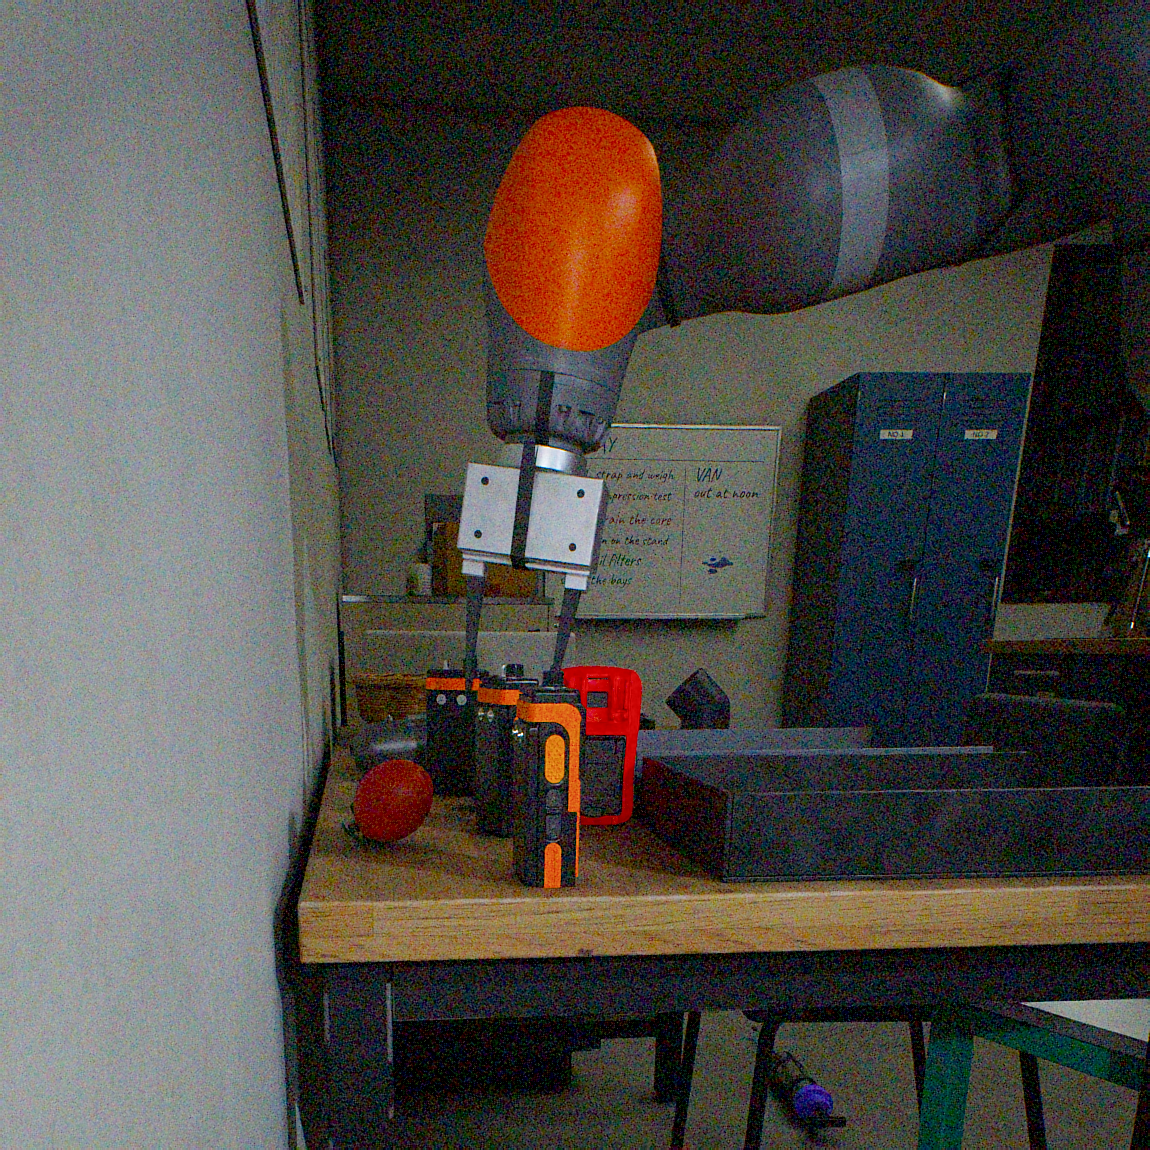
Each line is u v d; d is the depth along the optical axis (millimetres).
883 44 3903
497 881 774
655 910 736
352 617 3259
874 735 4641
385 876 788
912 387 4298
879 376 4274
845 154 831
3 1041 188
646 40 3858
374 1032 763
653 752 1040
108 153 306
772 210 854
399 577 4732
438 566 3521
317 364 2044
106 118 306
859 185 838
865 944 760
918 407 4319
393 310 4471
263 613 727
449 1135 2190
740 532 4831
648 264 862
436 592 3598
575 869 755
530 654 2289
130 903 290
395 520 4671
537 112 4347
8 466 203
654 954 746
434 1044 2365
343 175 4337
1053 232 937
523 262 843
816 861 776
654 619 4898
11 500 204
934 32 3849
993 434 4378
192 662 411
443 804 1135
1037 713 1628
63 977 225
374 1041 765
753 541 4847
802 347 4678
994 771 1033
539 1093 2396
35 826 210
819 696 4656
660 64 4009
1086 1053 995
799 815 765
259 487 733
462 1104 2337
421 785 866
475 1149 2131
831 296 907
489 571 3354
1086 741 1500
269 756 735
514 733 762
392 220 4392
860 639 4528
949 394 4320
